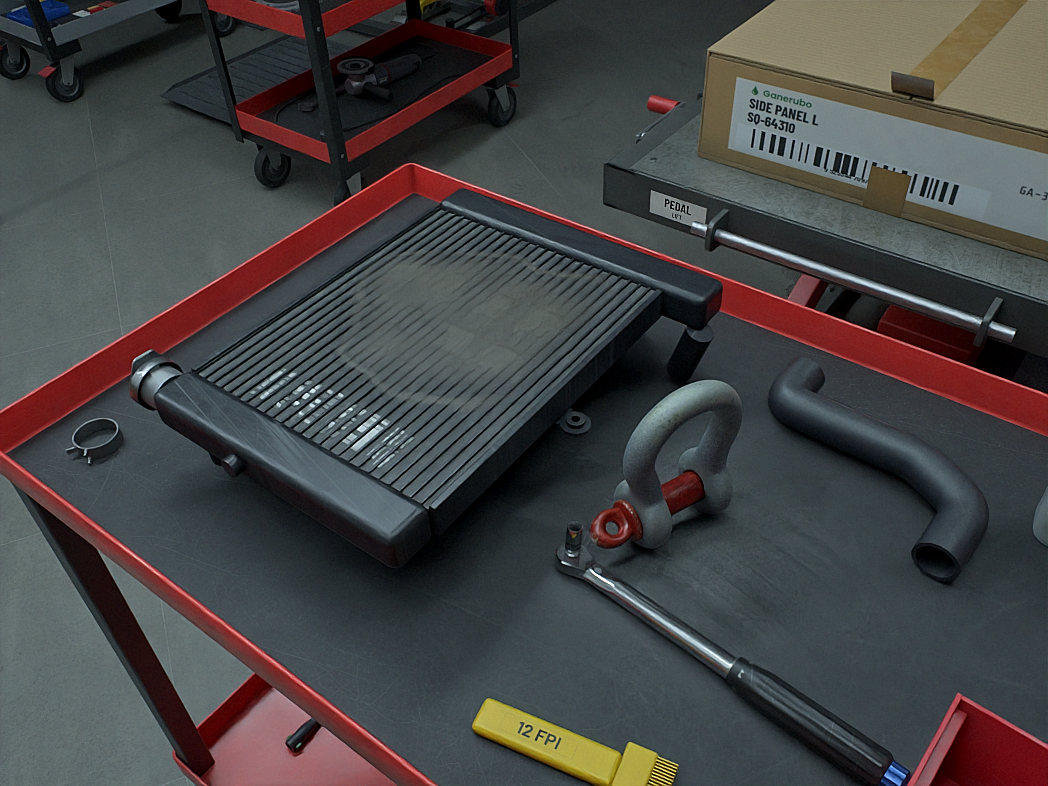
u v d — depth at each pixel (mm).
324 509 620
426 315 767
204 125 3012
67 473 776
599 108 3007
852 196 1172
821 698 604
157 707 1046
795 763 574
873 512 716
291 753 1183
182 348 893
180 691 1520
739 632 642
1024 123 1004
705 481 691
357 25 3535
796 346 864
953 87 1073
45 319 2274
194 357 882
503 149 2828
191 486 761
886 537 698
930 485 699
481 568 690
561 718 600
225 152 2873
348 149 2380
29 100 3190
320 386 710
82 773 1424
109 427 812
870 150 1124
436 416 682
